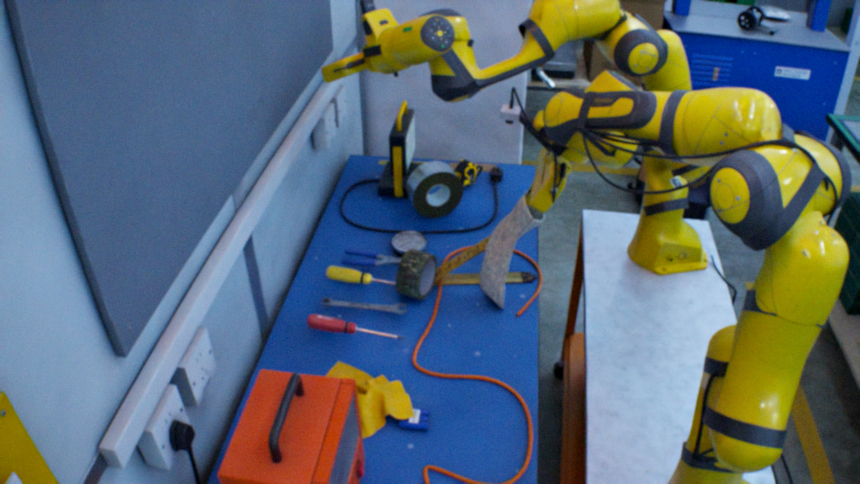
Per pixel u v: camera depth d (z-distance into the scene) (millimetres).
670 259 1705
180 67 896
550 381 2318
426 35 1215
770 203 748
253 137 1202
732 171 773
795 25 3459
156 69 829
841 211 2428
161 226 879
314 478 835
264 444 877
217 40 1009
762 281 817
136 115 791
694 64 3340
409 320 1400
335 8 1755
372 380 1234
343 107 1774
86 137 687
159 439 845
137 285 820
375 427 1161
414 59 1259
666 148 941
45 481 621
